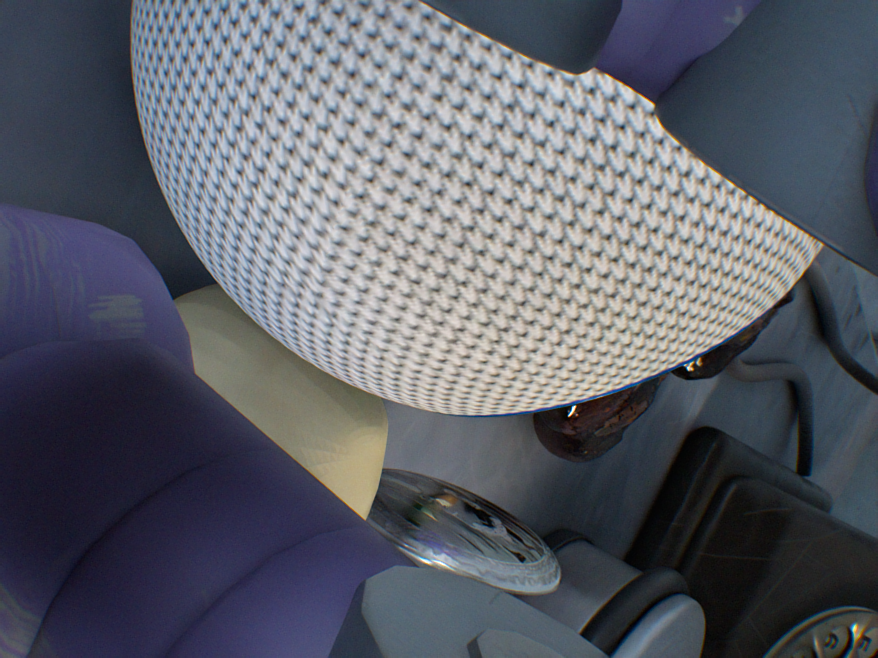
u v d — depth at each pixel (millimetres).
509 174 212
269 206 224
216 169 228
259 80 218
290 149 218
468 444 429
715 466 576
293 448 276
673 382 544
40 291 104
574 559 498
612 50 81
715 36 77
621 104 211
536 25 74
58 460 92
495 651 87
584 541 516
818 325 663
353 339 233
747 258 228
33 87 245
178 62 228
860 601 609
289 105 217
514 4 73
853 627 602
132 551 89
